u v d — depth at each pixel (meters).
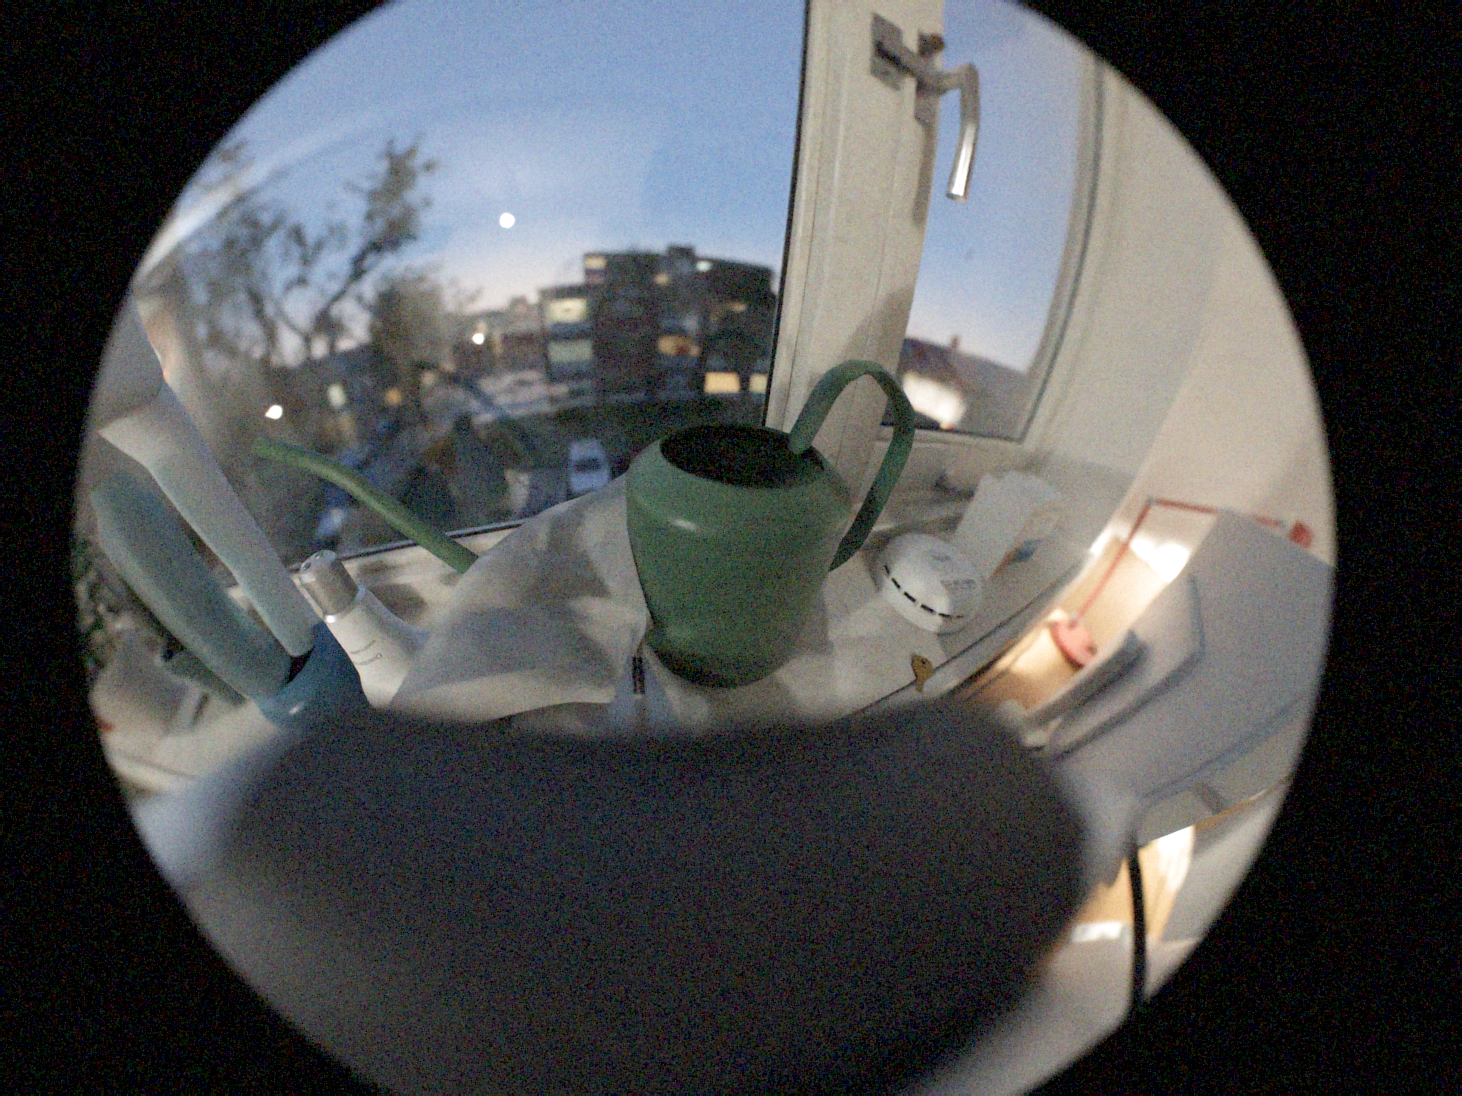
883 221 0.134
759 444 0.203
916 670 0.200
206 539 0.052
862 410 0.249
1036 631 0.470
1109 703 0.136
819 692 0.191
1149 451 0.223
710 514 0.119
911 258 0.165
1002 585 0.278
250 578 0.078
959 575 0.230
